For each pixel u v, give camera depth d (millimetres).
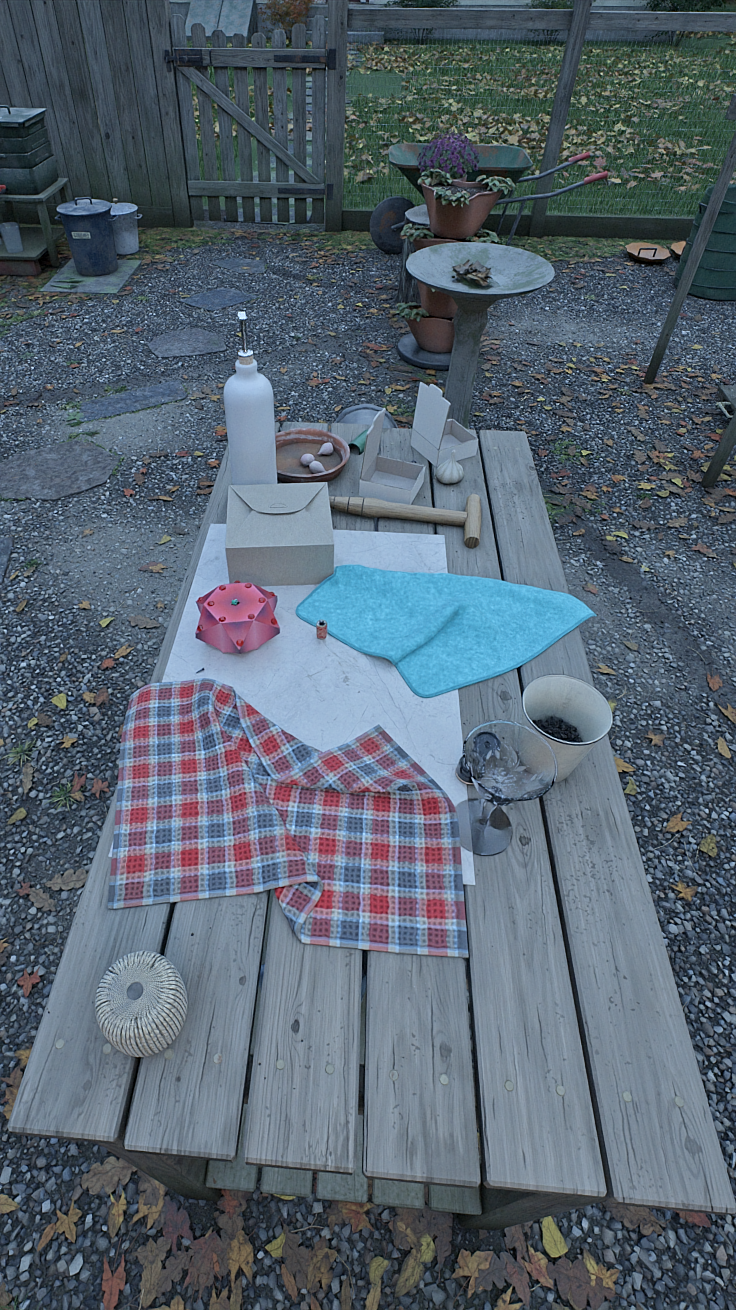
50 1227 1126
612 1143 560
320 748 830
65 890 1529
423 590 1012
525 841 747
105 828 755
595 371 3383
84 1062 598
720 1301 1076
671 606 2197
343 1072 594
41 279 4250
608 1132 565
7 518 2514
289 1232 1125
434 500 1205
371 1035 614
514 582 1047
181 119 4554
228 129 4574
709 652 2057
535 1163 551
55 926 1476
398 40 13708
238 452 1086
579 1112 575
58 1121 568
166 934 691
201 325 3769
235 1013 626
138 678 1972
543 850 740
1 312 3889
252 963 657
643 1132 566
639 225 4817
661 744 1811
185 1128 565
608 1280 1086
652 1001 635
